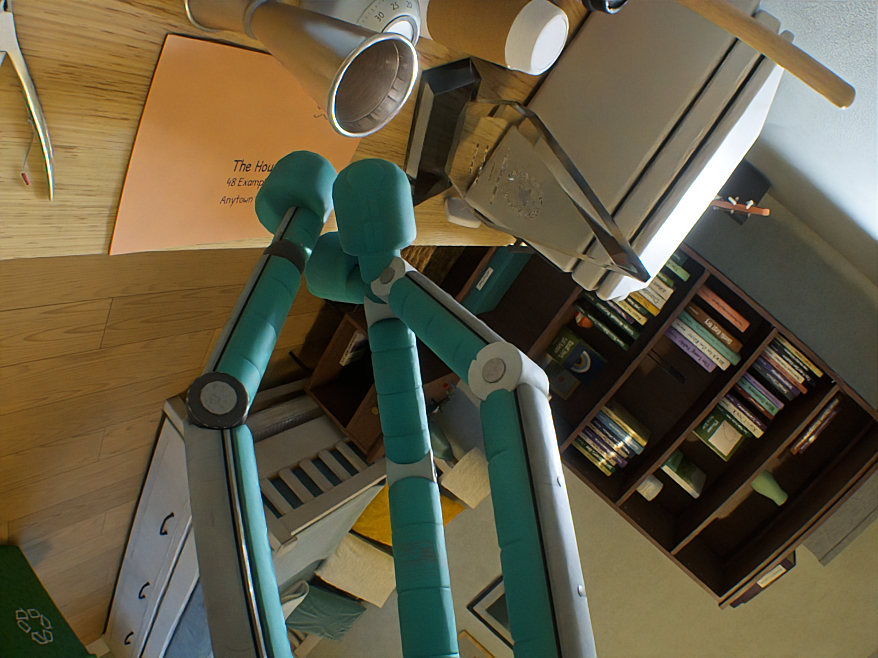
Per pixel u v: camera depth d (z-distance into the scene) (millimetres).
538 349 1927
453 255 2265
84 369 1346
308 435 2059
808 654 1811
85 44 195
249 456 112
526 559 98
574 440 1904
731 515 1904
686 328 1669
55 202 235
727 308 1598
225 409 113
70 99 207
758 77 455
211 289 1594
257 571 98
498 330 2255
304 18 195
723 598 1675
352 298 169
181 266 1424
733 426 1705
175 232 318
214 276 1566
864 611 1692
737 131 520
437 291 144
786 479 1792
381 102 218
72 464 1534
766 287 1779
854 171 825
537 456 108
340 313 2087
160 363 1614
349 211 151
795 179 1235
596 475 1925
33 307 1081
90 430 1517
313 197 158
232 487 105
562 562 96
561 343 2032
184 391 1818
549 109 550
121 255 1221
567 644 88
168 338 1572
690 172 498
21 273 1000
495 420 115
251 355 125
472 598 2533
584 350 1983
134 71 225
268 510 1649
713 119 481
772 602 1875
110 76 216
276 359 2200
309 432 2076
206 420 110
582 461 1953
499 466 110
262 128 318
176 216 310
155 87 239
